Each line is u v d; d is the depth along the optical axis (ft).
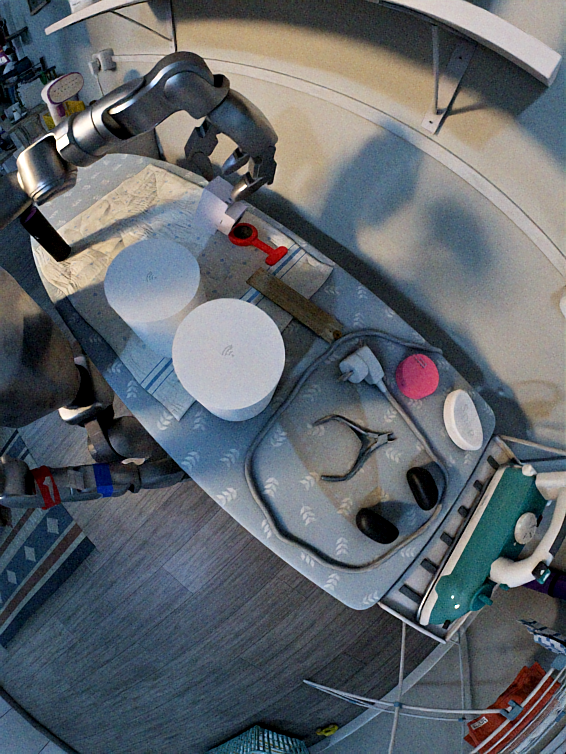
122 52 1.254
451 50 0.475
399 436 1.230
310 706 2.769
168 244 0.920
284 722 2.605
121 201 1.509
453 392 1.221
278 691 2.877
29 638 2.546
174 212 1.476
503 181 0.801
